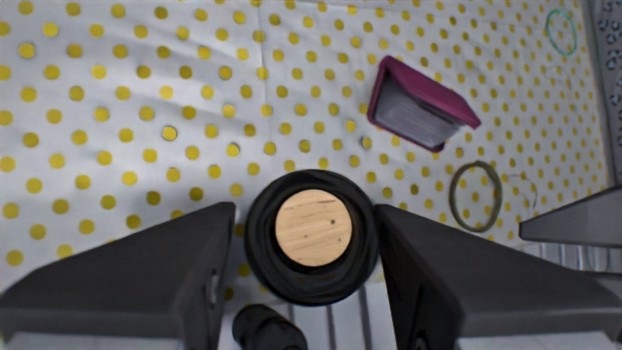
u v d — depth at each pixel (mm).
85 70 315
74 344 53
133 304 55
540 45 535
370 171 411
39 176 296
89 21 318
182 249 76
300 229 86
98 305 55
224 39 362
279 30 384
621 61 564
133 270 65
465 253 77
